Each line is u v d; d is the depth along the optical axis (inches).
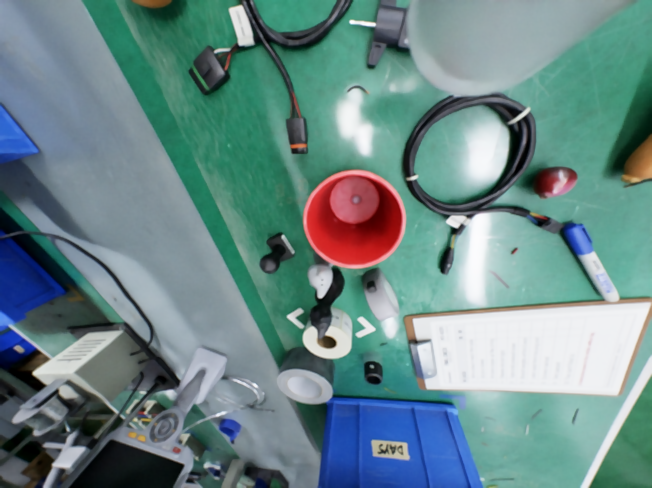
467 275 12.91
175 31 9.73
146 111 11.51
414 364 17.14
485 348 15.09
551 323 13.31
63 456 18.24
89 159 13.45
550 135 9.30
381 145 10.41
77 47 10.74
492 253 12.04
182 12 9.39
